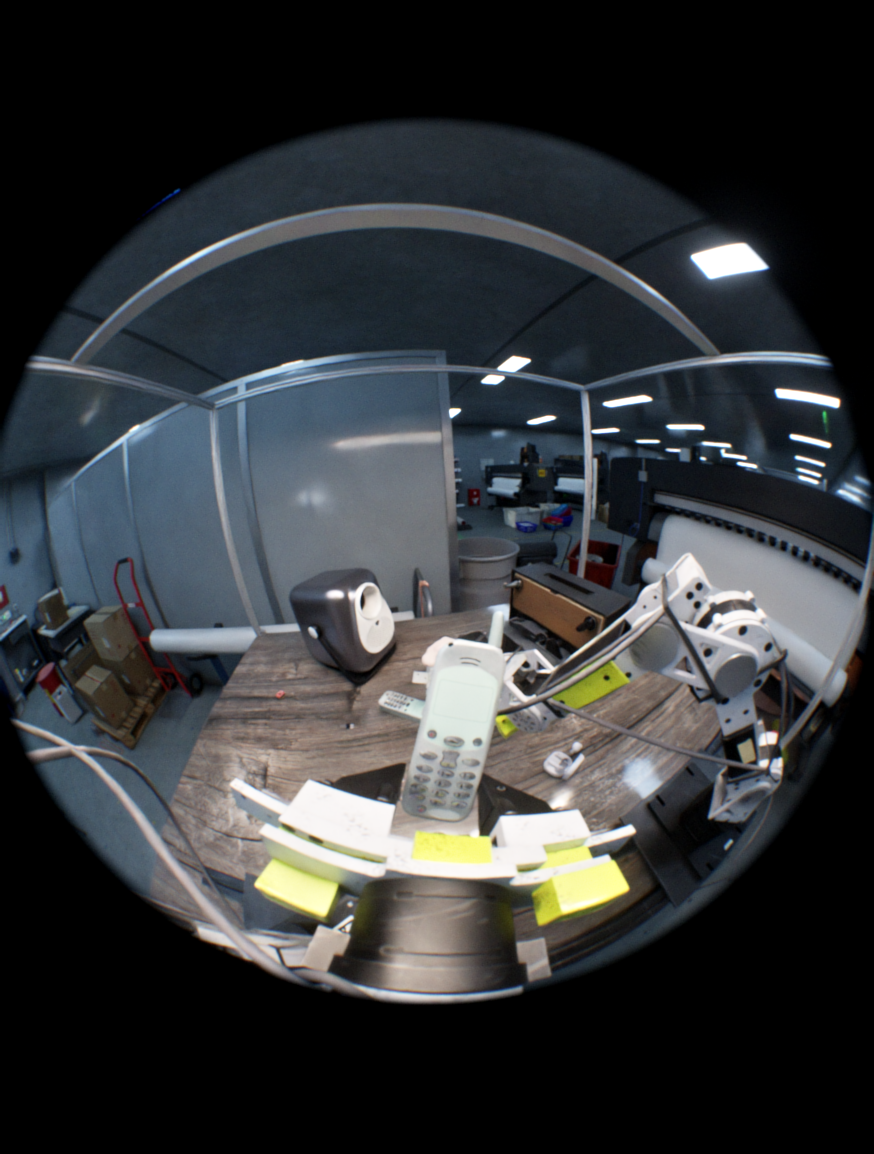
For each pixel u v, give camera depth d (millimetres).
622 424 5770
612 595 437
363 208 81
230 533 664
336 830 59
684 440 5624
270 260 615
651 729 325
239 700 487
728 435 3176
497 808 87
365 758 384
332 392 1022
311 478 1138
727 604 114
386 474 1199
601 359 2229
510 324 1837
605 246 460
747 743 59
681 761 222
